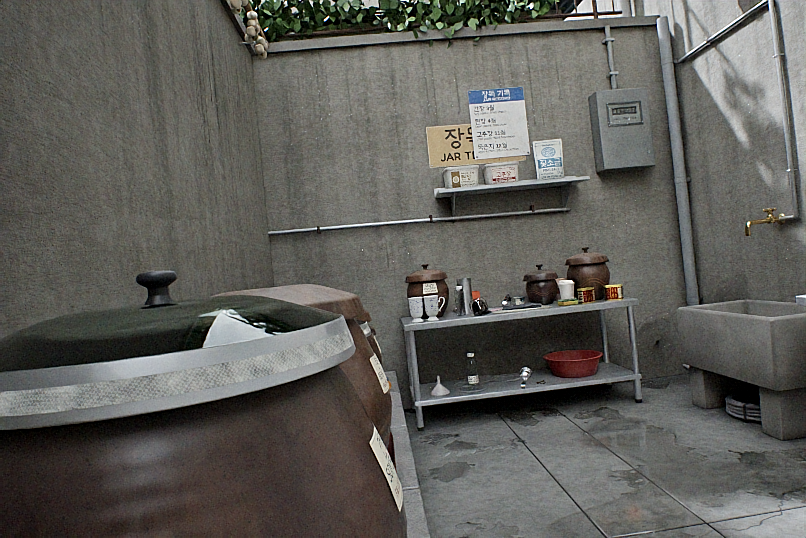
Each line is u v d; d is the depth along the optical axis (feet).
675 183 10.674
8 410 1.250
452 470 7.289
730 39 8.995
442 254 10.851
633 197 11.092
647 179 11.111
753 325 7.168
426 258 10.832
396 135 10.796
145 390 1.295
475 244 10.892
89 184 3.861
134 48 4.896
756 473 6.102
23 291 2.997
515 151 10.920
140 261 4.604
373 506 1.667
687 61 10.278
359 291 10.751
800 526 4.873
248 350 1.451
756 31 8.369
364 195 10.757
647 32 11.115
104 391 1.270
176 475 1.317
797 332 6.842
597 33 11.049
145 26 5.209
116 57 4.498
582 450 7.494
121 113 4.504
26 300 3.015
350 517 1.555
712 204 10.021
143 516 1.260
